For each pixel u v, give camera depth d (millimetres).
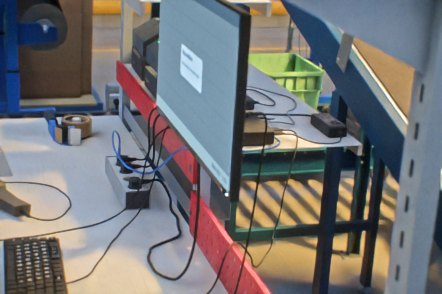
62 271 1873
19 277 1824
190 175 2095
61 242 2042
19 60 5767
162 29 1825
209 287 1872
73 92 5962
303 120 2420
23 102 5798
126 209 2242
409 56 1050
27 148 2658
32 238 2008
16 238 2044
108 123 2949
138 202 2245
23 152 2622
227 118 1418
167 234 2120
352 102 2354
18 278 1820
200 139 1578
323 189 2564
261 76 2880
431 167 1085
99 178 2452
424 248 1122
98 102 5900
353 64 2341
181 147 2167
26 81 5835
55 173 2469
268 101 2588
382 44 1034
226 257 1845
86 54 5962
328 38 2487
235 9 1365
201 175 2074
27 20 4376
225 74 1419
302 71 4233
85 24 5878
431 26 1046
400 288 1147
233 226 3484
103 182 2425
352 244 4148
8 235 2061
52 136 2768
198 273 1932
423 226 1110
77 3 5743
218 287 1875
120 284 1862
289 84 3964
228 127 1415
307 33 2631
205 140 1547
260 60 4293
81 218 2181
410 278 1131
